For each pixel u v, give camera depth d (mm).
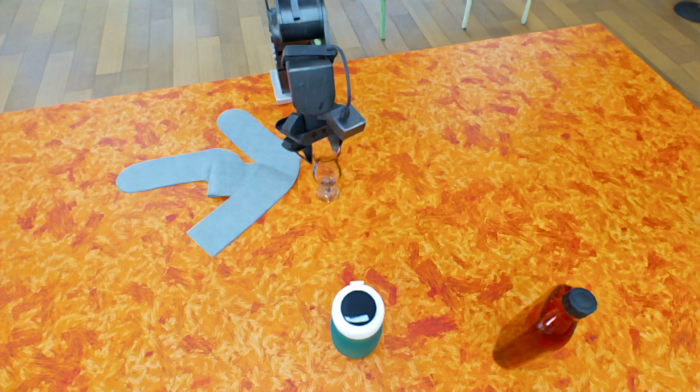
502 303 628
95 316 602
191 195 739
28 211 711
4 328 588
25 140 813
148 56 2252
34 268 646
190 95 906
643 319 617
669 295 642
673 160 818
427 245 687
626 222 724
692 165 811
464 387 554
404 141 834
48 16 2473
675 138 857
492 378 561
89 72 2155
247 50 2306
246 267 655
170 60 2234
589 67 1002
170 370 559
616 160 815
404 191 756
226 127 843
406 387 552
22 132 826
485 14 2598
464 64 998
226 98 903
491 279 652
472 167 795
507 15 2596
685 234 712
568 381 561
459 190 760
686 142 850
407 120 872
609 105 916
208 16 2512
